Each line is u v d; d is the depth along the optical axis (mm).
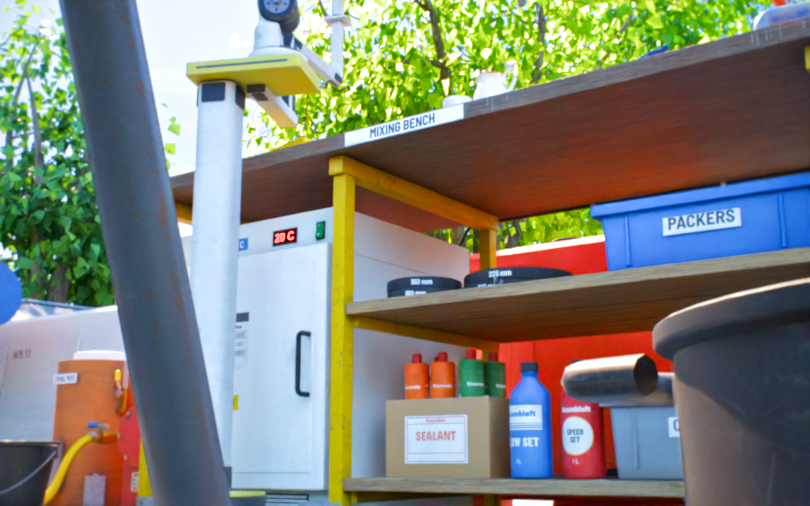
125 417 2760
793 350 225
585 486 1633
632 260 1735
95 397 2993
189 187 2314
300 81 2096
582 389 331
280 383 2093
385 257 2252
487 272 1907
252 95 2122
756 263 1530
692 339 262
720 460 250
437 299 1876
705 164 2148
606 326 2201
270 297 2155
